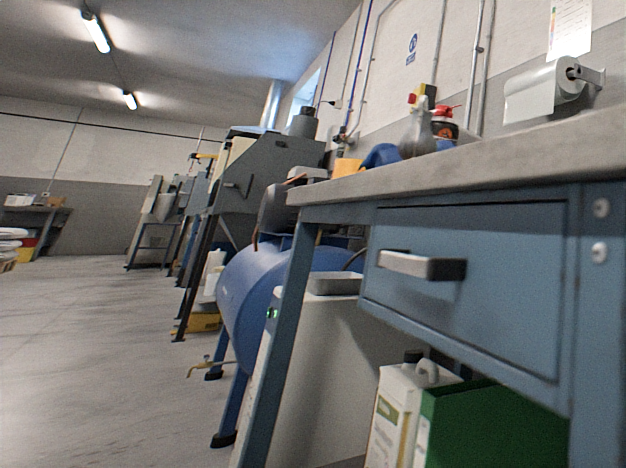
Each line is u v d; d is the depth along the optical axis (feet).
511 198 1.276
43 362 7.892
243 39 16.450
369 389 4.173
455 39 6.834
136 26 15.915
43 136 27.444
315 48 16.902
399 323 1.675
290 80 20.890
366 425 4.110
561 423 2.642
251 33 15.878
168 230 22.614
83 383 6.944
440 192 1.596
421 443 2.185
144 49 18.068
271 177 10.656
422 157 1.603
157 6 14.289
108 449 5.045
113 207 28.710
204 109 27.464
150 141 30.278
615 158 0.854
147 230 22.144
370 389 4.179
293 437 3.752
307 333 3.926
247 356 4.912
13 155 26.645
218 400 6.346
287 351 3.369
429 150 2.323
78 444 5.154
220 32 15.955
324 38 15.945
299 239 3.538
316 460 3.830
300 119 11.563
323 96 14.670
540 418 2.554
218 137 32.636
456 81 6.443
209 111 27.907
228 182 10.106
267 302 5.033
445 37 7.184
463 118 5.986
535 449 2.500
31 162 27.000
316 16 14.285
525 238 1.182
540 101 3.863
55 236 27.092
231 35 16.157
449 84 6.619
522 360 1.081
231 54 18.022
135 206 29.323
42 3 14.671
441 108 3.794
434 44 7.509
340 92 12.671
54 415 5.871
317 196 2.823
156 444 5.146
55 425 5.602
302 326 3.911
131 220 29.109
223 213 10.002
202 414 5.901
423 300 1.563
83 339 9.312
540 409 2.564
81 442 5.198
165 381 7.037
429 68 7.435
